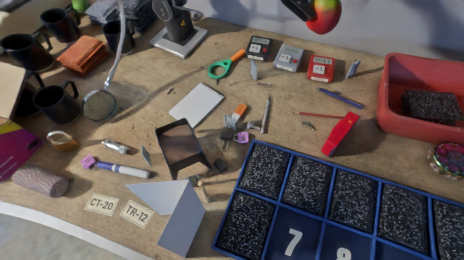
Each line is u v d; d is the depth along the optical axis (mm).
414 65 739
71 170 677
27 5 907
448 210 585
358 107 759
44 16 877
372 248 555
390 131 699
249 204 598
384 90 668
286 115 754
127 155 697
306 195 607
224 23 971
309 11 519
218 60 874
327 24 531
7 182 666
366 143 702
